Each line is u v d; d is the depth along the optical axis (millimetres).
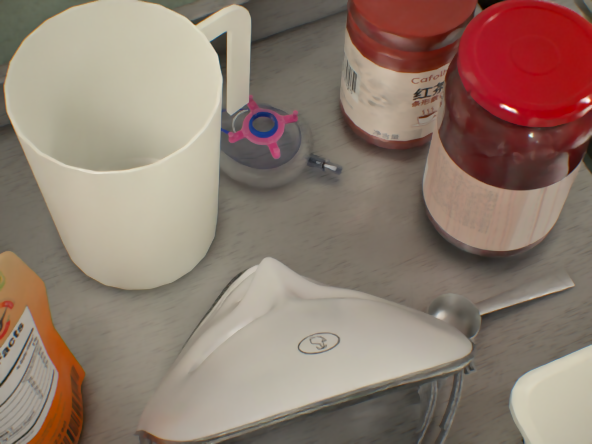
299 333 616
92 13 711
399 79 778
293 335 615
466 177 731
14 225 814
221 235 814
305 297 680
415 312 685
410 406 757
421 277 802
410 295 795
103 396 755
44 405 668
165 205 696
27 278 620
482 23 693
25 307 624
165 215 707
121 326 779
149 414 662
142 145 825
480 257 811
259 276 689
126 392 757
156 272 769
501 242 779
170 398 646
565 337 783
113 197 673
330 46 895
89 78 756
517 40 688
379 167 844
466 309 785
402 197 832
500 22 694
